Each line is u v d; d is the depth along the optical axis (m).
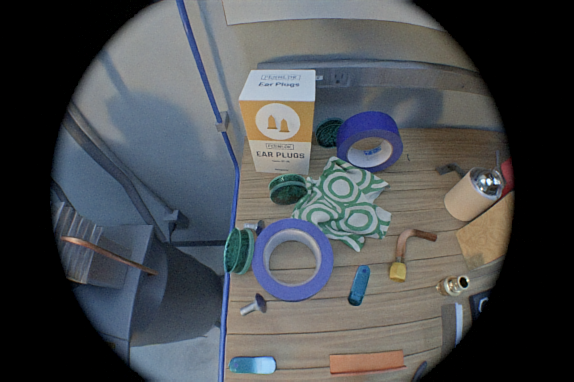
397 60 0.354
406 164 0.418
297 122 0.308
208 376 0.893
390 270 0.297
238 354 0.258
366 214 0.339
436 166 0.412
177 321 0.554
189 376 0.889
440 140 0.454
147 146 0.531
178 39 0.316
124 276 0.400
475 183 0.289
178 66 0.358
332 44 0.337
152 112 0.441
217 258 1.228
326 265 0.273
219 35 0.318
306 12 0.265
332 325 0.272
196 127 0.488
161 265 0.503
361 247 0.327
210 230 1.058
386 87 0.409
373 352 0.247
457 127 0.497
